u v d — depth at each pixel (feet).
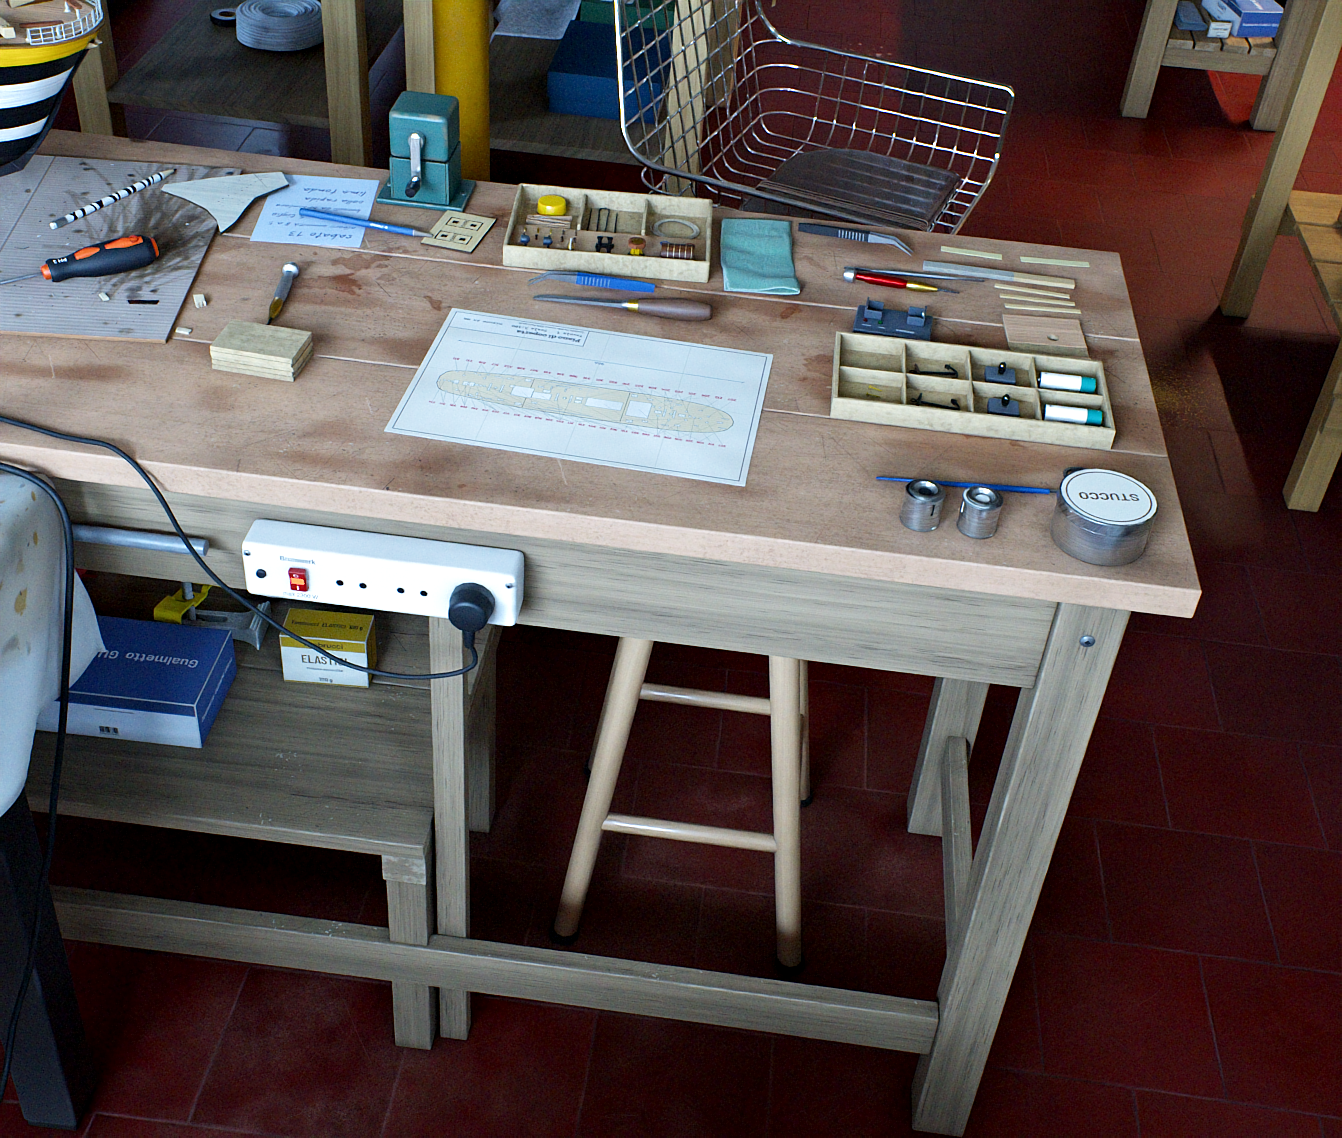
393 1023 5.805
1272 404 9.665
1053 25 14.690
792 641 4.353
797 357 4.740
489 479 4.144
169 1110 5.479
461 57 7.467
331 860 6.380
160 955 5.972
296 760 5.277
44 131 4.515
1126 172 12.220
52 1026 5.050
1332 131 13.107
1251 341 10.264
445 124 5.154
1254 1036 6.029
